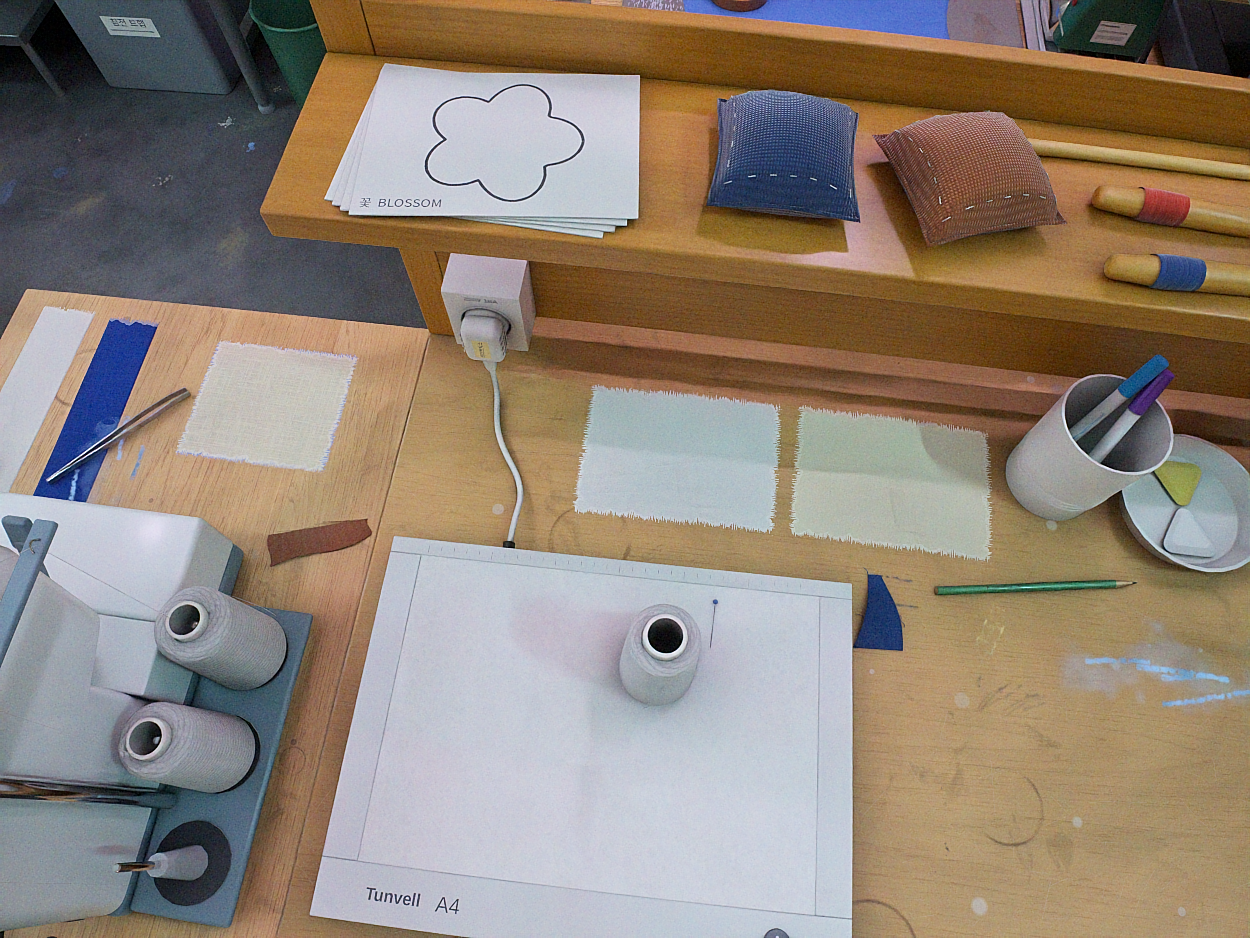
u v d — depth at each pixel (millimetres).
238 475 741
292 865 607
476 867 533
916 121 405
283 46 1729
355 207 406
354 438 758
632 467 681
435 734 569
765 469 681
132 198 1835
